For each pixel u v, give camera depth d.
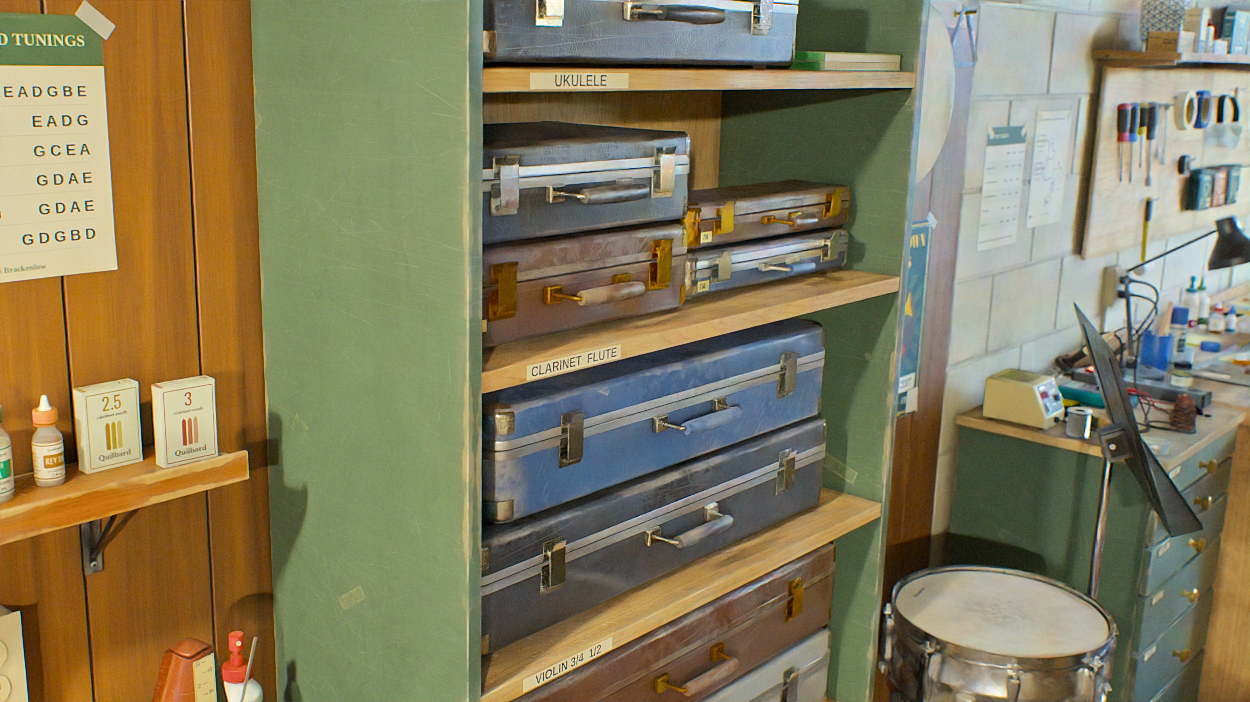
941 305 2.825
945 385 2.916
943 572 2.389
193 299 1.425
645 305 1.544
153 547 1.441
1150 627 2.811
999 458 2.921
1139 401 2.977
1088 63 3.212
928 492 2.942
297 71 1.370
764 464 1.813
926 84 2.433
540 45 1.326
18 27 1.230
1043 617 2.209
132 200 1.350
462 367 1.267
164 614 1.467
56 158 1.280
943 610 2.227
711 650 1.778
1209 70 3.834
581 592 1.549
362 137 1.314
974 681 2.085
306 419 1.463
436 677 1.376
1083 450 2.777
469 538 1.305
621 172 1.469
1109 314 3.641
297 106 1.380
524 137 1.403
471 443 1.284
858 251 1.948
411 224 1.284
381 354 1.351
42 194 1.275
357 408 1.394
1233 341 3.836
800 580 1.943
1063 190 3.228
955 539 3.029
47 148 1.271
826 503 1.983
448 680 1.363
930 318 2.796
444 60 1.214
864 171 1.920
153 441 1.418
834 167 1.953
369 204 1.324
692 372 1.658
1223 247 3.133
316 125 1.363
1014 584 2.343
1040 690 2.067
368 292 1.349
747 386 1.757
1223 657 3.261
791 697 1.956
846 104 1.922
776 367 1.803
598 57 1.396
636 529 1.609
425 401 1.314
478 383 1.277
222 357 1.466
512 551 1.442
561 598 1.522
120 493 1.258
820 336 1.879
